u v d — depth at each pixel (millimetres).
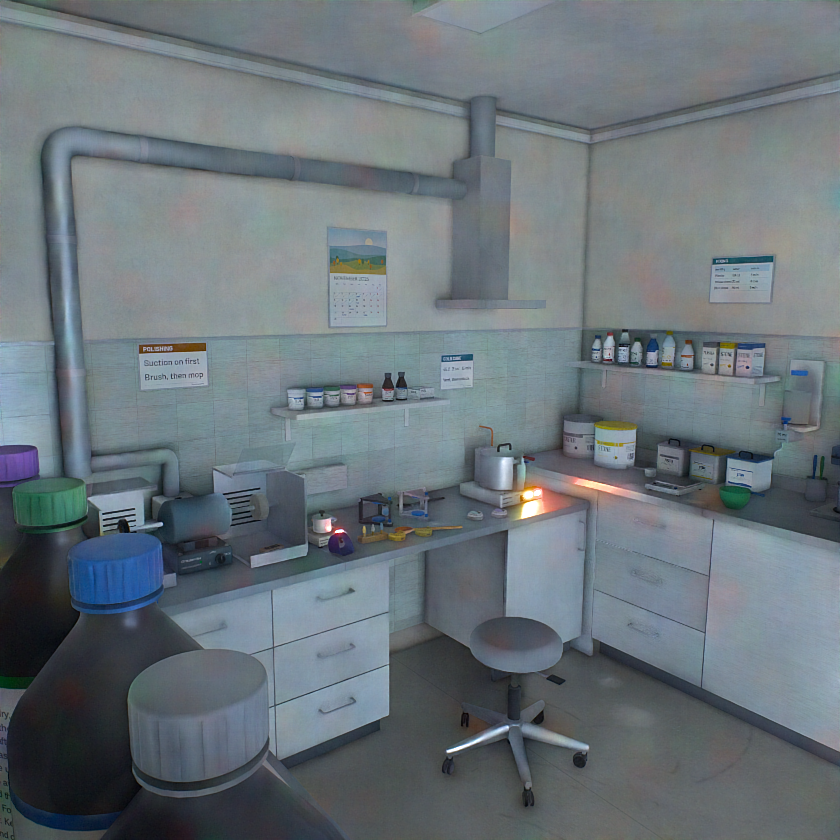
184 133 2712
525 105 3529
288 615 2565
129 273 2658
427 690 3292
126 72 2563
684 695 3262
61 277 2433
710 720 3067
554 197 3943
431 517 3220
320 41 2674
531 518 3249
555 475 3665
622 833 2412
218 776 164
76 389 2504
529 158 3793
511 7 2251
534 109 3602
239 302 2929
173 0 2316
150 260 2697
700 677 3130
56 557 343
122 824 171
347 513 3273
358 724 2824
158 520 2580
